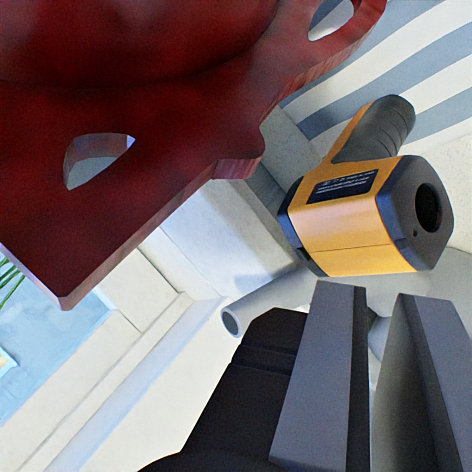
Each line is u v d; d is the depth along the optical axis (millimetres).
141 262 401
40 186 95
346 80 298
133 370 364
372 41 268
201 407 321
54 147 100
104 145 110
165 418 305
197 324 352
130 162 104
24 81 106
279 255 299
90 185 98
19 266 91
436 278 316
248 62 131
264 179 415
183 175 106
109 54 103
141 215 98
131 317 386
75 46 98
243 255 297
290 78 133
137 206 99
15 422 319
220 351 339
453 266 319
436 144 287
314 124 342
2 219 89
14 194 92
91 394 343
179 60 114
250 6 115
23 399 337
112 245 93
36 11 89
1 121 100
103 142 109
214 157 111
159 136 109
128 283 391
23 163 96
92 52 101
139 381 334
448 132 276
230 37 120
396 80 275
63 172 100
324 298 53
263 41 138
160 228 350
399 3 242
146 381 324
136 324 387
